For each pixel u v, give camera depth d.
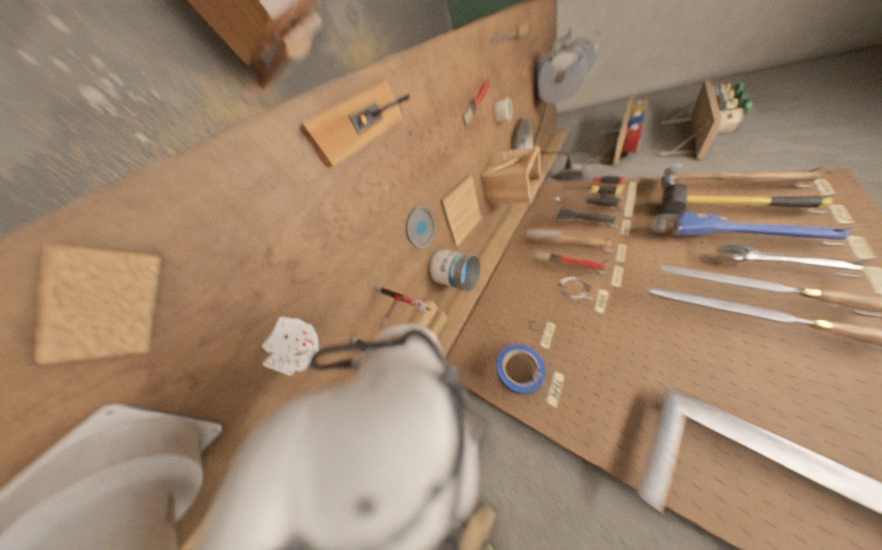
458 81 0.567
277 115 0.290
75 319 0.183
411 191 0.513
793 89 0.898
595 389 0.455
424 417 0.091
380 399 0.101
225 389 0.302
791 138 0.731
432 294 0.666
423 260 0.599
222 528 0.074
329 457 0.085
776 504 0.290
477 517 0.330
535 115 1.067
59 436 0.200
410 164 0.494
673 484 0.336
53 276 0.171
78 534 0.157
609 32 1.271
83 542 0.153
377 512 0.076
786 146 0.717
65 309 0.179
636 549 0.322
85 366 0.206
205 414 0.289
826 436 0.311
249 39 0.571
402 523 0.077
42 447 0.193
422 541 0.081
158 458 0.211
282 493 0.080
